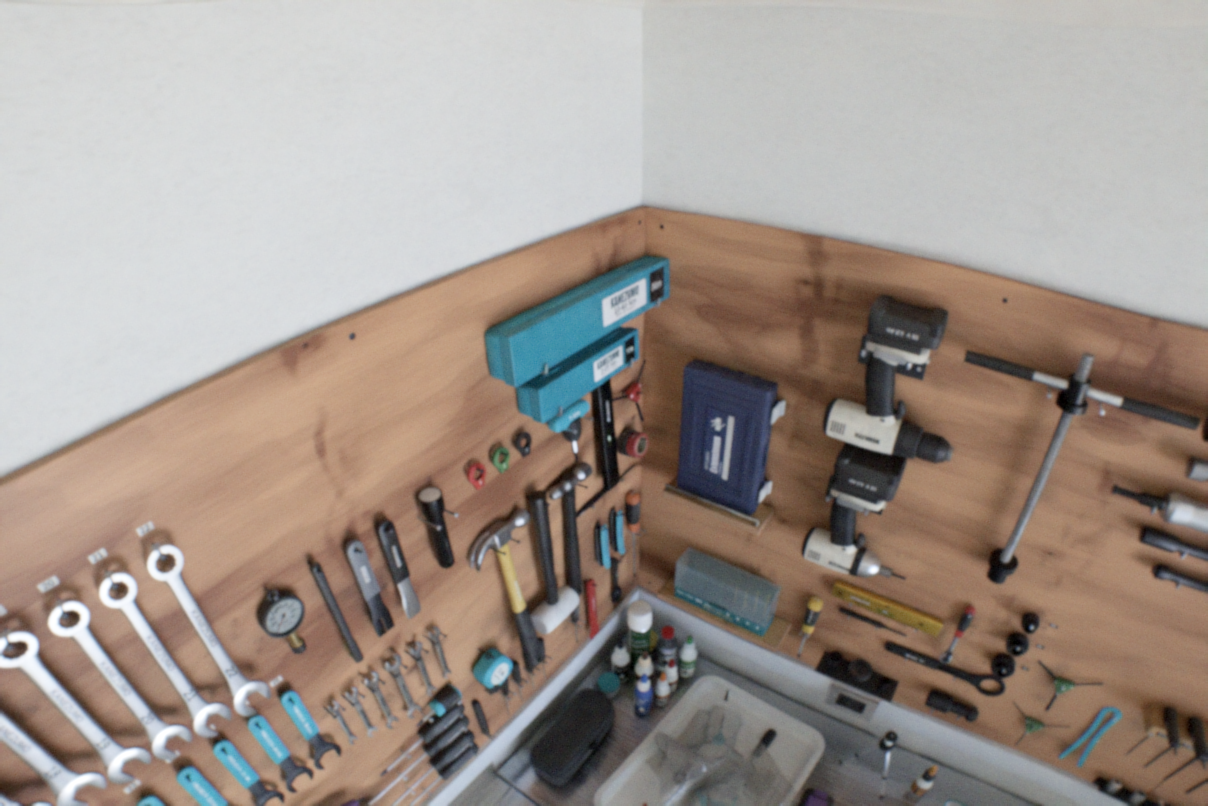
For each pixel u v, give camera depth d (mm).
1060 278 717
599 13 842
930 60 704
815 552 1076
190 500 541
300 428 635
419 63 633
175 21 410
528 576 1105
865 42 745
